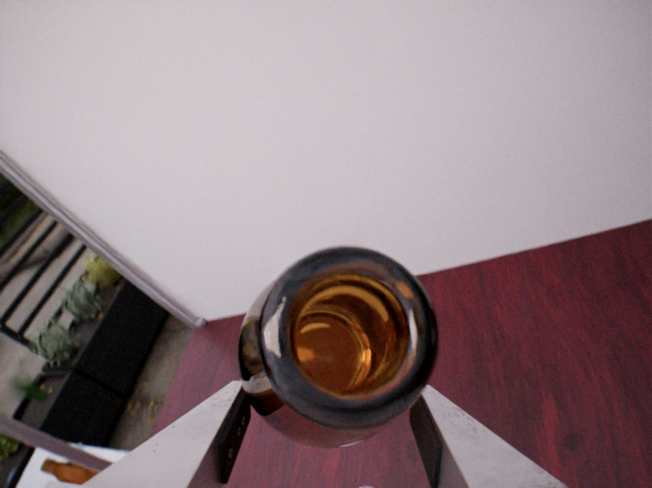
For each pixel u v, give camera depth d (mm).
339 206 547
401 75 399
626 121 394
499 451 86
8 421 448
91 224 656
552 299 485
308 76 414
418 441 111
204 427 96
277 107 446
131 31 397
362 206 542
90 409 1875
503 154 450
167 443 88
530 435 391
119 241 680
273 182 531
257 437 568
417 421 114
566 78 373
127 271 718
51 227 2316
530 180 470
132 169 547
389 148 467
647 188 450
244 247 643
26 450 1554
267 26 379
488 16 344
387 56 386
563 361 426
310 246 618
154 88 446
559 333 451
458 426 98
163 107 465
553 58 361
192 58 414
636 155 421
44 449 478
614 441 345
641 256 458
